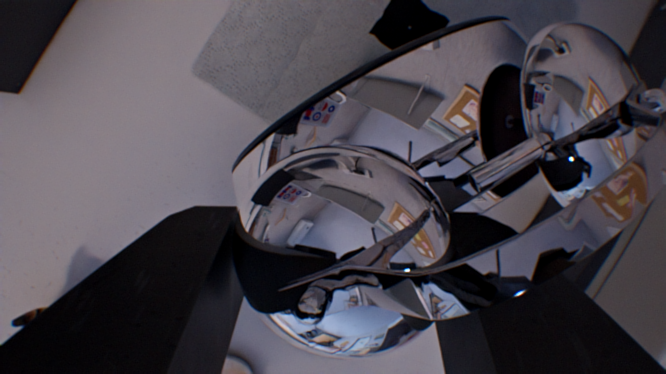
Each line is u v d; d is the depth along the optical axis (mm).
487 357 62
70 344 59
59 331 61
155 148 200
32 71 189
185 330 65
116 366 56
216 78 198
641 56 202
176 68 197
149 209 203
